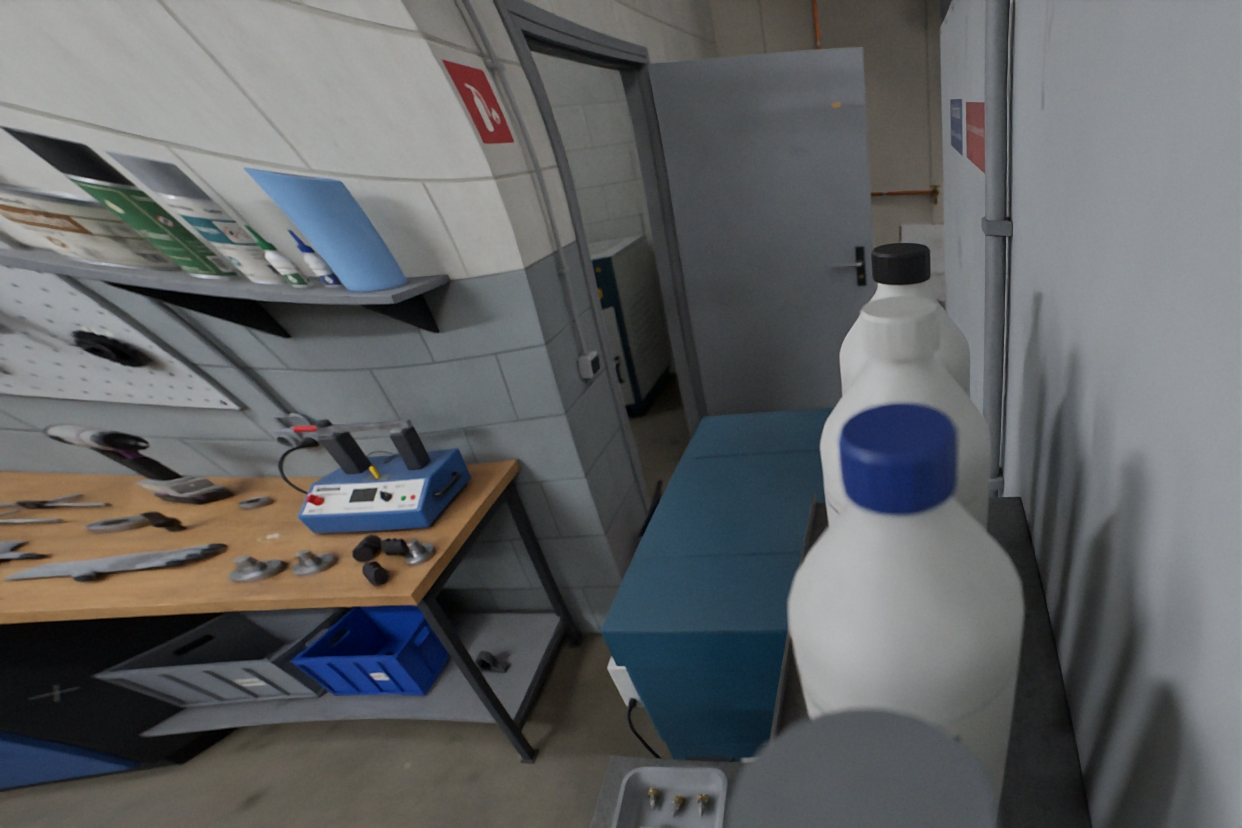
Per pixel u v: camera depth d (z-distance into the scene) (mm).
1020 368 566
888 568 207
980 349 898
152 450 1985
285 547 1671
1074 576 399
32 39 1401
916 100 3481
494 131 1462
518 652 2247
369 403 1861
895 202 3924
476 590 2422
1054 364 425
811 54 2303
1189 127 176
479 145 1412
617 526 2358
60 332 1740
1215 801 190
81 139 1486
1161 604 247
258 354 1761
